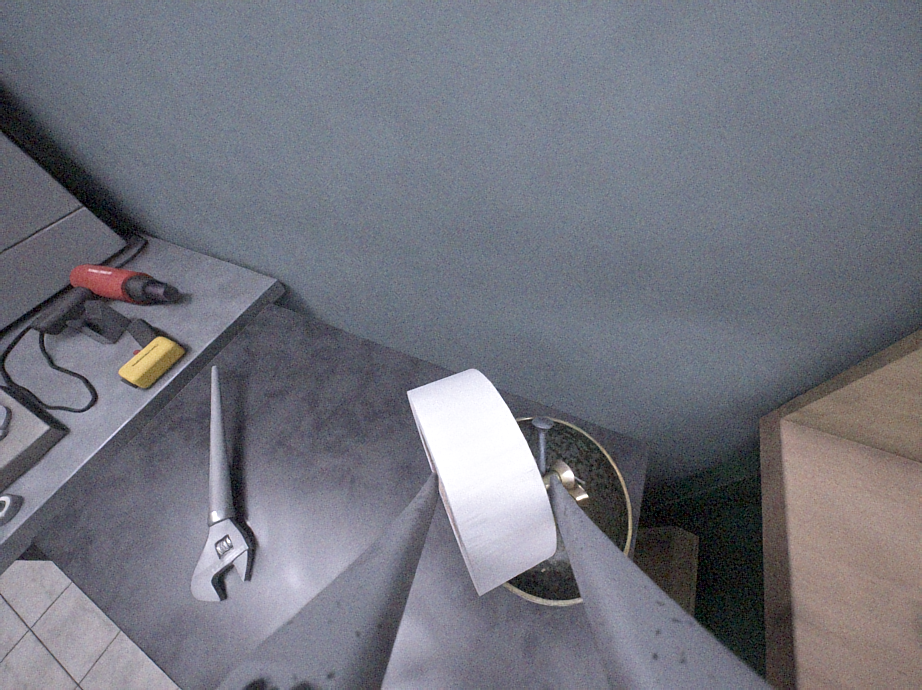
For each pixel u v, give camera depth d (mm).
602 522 316
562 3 218
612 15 212
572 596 262
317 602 82
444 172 360
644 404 544
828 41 184
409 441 404
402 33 272
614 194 301
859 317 292
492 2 232
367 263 569
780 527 332
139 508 382
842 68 189
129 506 384
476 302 522
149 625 317
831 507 330
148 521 373
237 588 329
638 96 239
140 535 365
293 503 372
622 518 293
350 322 811
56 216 720
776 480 358
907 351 265
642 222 310
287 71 345
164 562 348
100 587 339
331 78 330
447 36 260
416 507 127
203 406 455
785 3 180
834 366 340
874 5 168
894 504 327
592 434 391
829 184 231
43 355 658
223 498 360
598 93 247
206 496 384
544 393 665
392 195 419
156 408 600
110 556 355
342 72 320
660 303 373
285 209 547
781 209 255
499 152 316
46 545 366
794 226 260
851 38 179
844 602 288
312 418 432
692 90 224
